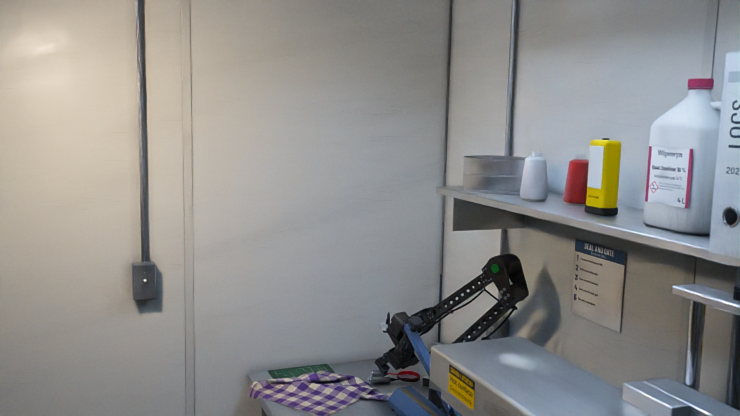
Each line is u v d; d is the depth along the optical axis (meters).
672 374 1.687
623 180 1.819
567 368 1.369
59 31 2.173
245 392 2.539
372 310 2.679
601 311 1.905
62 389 2.312
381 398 2.297
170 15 2.282
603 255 1.891
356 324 2.662
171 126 2.327
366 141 2.581
